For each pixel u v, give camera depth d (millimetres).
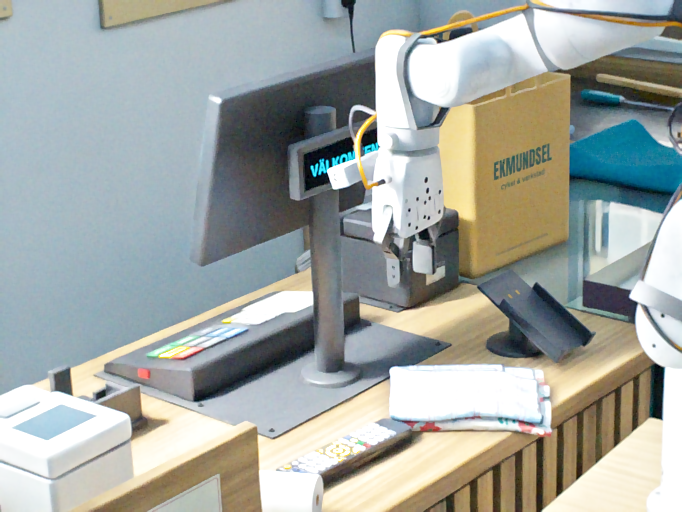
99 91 3595
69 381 2176
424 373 2213
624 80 3936
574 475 2269
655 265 1667
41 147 3496
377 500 1924
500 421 2089
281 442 2086
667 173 3046
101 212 3671
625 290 2452
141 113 3708
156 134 3758
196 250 2125
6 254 3478
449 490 2000
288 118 2136
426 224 1968
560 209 2783
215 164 2059
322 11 4127
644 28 1682
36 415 1859
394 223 1950
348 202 2339
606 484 1927
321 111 2135
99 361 2369
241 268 4081
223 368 2239
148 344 2380
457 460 2018
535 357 2324
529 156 2684
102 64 3586
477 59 1832
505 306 2308
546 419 2118
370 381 2253
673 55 3964
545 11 1743
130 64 3652
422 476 1980
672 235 1642
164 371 2227
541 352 2334
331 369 2250
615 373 2280
